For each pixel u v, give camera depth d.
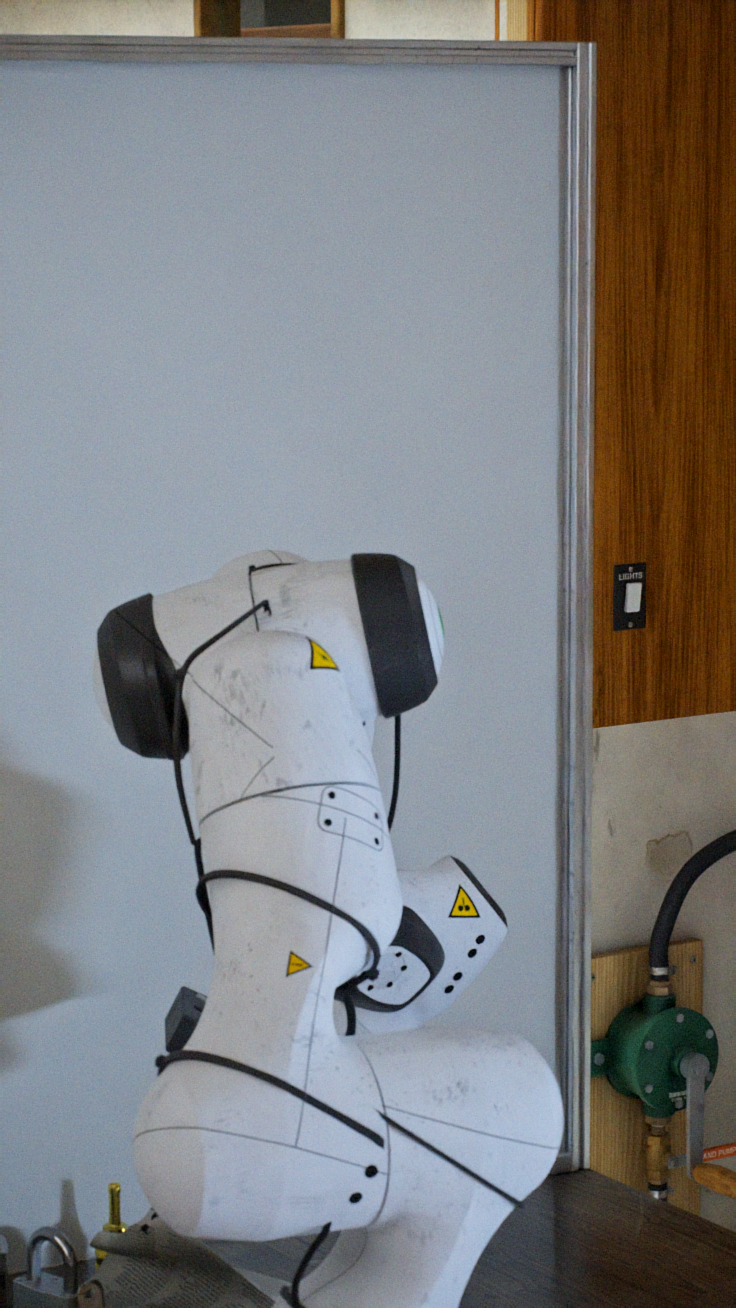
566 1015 3.016
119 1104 2.794
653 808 3.720
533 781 2.973
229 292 2.750
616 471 3.633
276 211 2.763
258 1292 2.657
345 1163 1.894
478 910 2.480
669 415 3.663
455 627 2.908
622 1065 3.682
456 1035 1.959
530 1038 3.007
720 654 3.745
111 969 2.773
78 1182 2.783
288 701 1.977
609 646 3.657
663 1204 2.934
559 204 2.909
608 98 3.565
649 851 3.724
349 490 2.834
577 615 2.950
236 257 2.749
